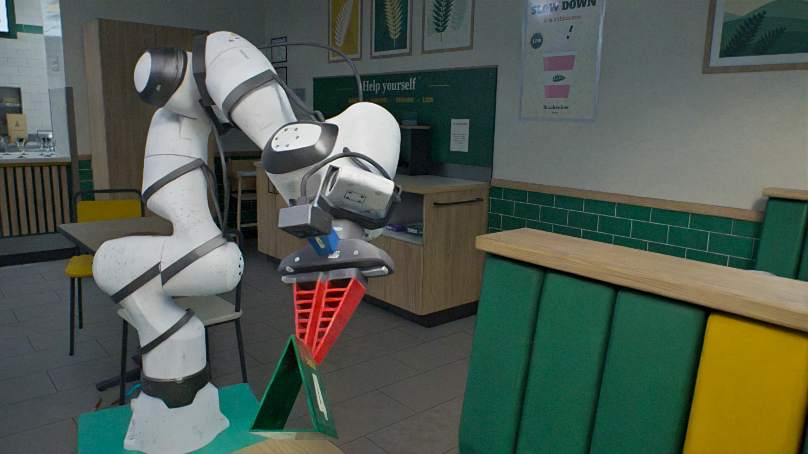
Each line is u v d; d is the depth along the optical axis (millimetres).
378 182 642
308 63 5418
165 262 1003
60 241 5086
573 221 3406
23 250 4915
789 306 881
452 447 2359
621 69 3098
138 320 1021
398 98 4465
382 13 4536
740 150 2696
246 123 902
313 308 634
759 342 925
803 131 2501
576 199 3376
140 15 5195
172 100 992
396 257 3734
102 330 3523
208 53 925
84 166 5077
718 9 2706
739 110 2683
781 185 2584
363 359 3193
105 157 4748
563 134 3408
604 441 1111
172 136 1046
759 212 2645
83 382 2845
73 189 5057
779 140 2573
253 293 4320
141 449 1058
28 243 4932
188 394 1051
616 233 3205
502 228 3821
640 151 3063
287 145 736
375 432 2457
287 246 4813
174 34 4899
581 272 1148
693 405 999
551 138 3474
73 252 5210
